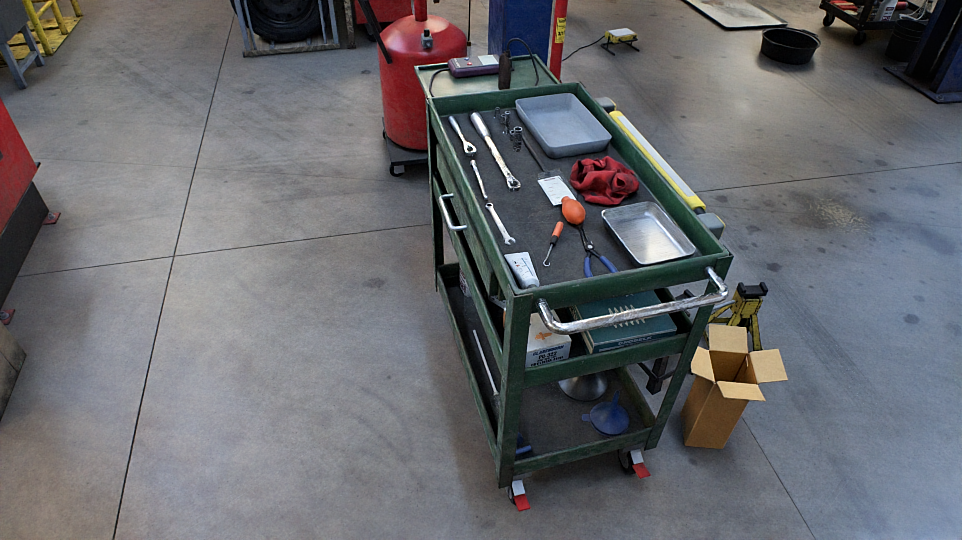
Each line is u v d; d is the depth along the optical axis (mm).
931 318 2257
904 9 4536
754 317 1987
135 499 1668
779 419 1913
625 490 1728
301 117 3300
